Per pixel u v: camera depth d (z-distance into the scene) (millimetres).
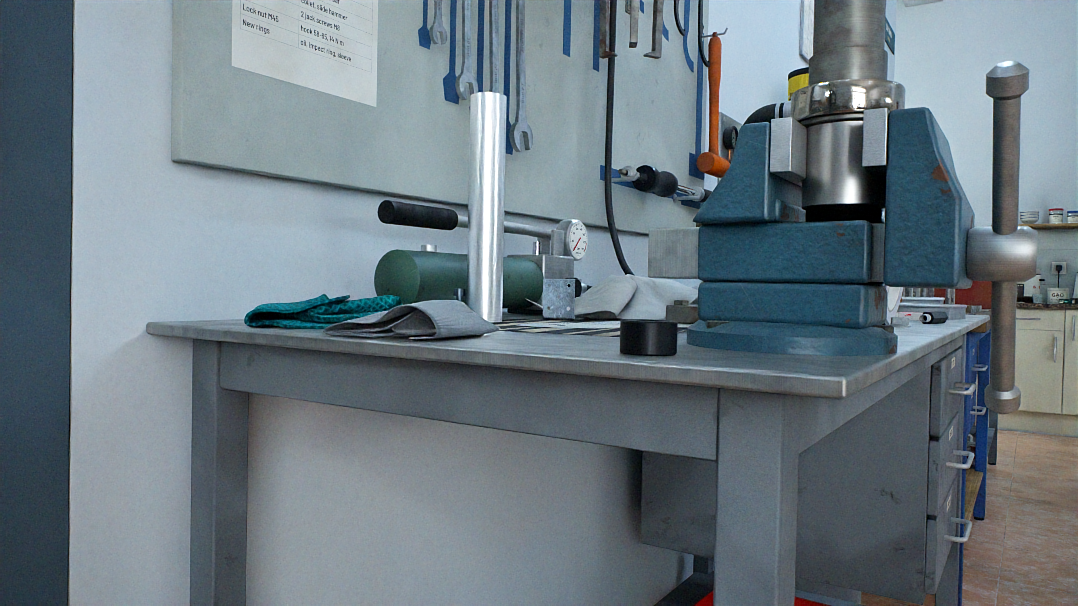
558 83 1344
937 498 1261
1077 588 2439
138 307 749
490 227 840
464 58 1081
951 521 1476
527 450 1335
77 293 701
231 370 731
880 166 515
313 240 927
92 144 708
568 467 1456
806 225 554
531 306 1116
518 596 1325
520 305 1086
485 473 1234
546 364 498
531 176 1281
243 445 767
